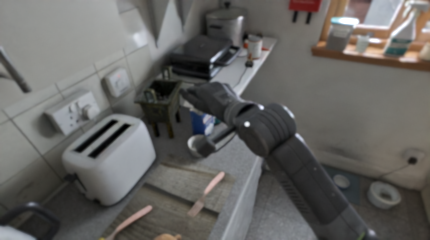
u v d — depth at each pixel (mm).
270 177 1919
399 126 1542
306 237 1537
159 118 895
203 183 795
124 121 765
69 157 647
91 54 446
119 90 883
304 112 1784
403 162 1697
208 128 950
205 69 1048
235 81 1074
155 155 881
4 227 501
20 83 315
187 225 682
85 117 752
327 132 1809
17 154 642
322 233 335
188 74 1074
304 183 324
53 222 597
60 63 397
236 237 1034
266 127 328
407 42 1225
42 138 692
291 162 327
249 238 1541
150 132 1009
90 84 792
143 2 919
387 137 1626
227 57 1175
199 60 1001
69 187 797
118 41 497
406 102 1431
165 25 1084
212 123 972
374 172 1846
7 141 612
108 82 843
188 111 1120
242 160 874
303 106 1754
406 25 1193
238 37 1329
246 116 382
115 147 673
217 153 905
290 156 329
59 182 786
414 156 1594
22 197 688
